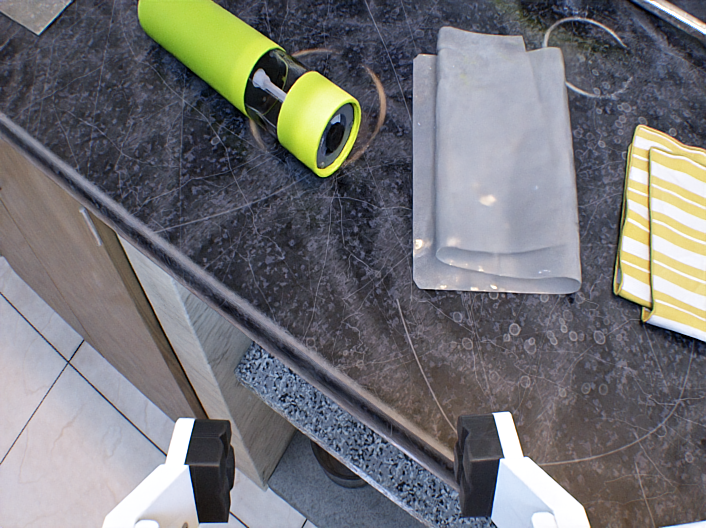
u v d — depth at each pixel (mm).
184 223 437
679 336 392
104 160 464
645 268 409
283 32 519
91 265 728
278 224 435
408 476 770
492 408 376
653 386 378
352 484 1125
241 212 440
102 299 827
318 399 815
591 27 520
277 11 530
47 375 1299
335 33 517
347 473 1168
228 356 803
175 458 154
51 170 473
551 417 372
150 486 146
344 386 386
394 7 530
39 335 1340
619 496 349
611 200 440
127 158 464
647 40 514
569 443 365
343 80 493
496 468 156
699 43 515
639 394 376
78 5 547
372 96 485
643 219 423
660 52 508
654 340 392
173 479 148
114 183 454
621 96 485
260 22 525
